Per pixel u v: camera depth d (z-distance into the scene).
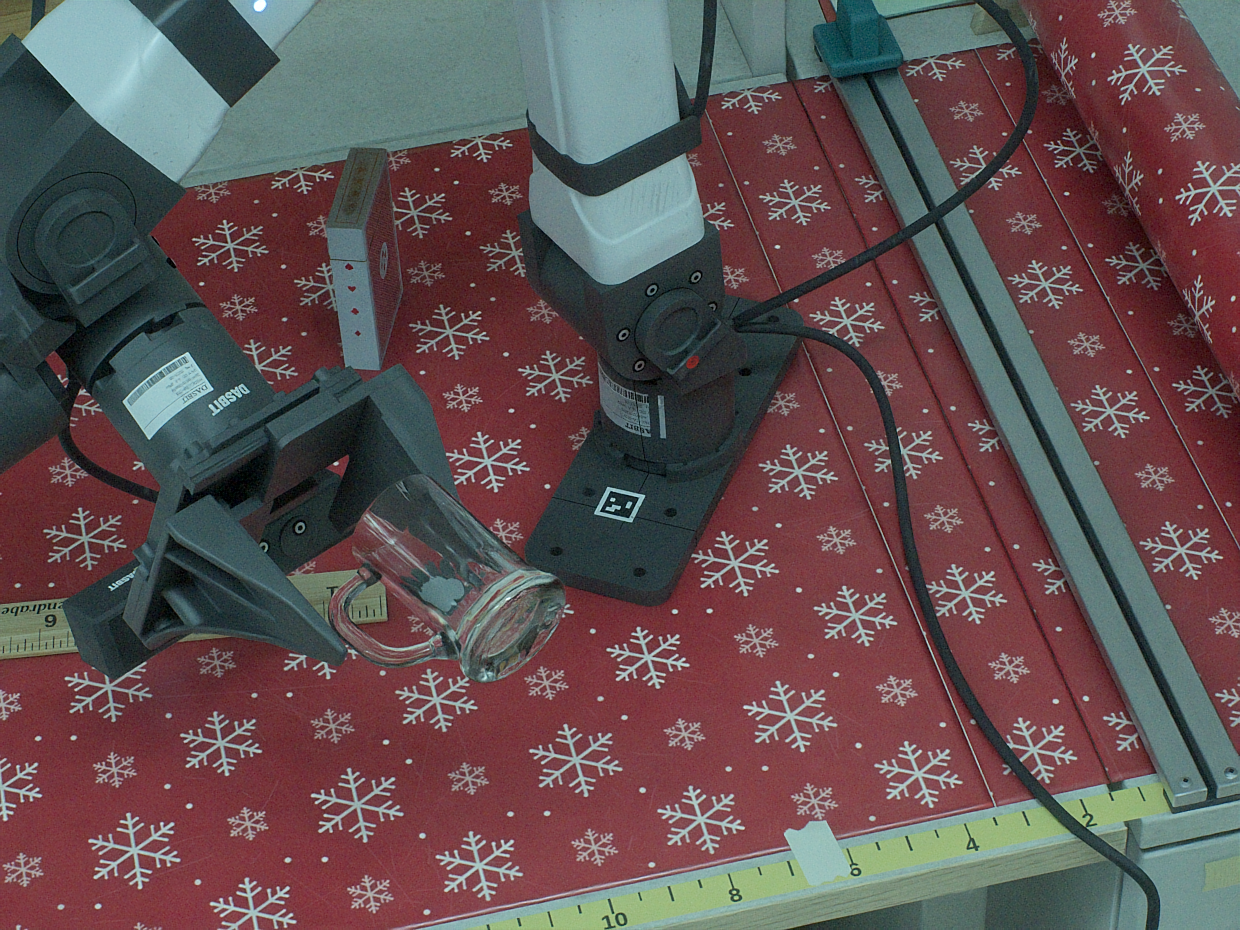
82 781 1.347
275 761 1.350
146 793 1.340
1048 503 1.426
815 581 1.414
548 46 1.264
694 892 1.291
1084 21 1.572
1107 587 1.388
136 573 1.179
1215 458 1.460
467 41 1.713
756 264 1.571
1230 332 1.423
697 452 1.443
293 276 1.578
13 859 1.318
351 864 1.309
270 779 1.343
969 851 1.301
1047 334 1.525
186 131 1.151
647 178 1.322
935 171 1.599
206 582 1.177
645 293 1.352
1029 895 1.527
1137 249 1.567
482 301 1.559
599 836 1.314
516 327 1.544
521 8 1.267
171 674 1.389
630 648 1.389
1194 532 1.426
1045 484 1.435
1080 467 1.442
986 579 1.410
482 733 1.357
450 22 1.726
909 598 1.404
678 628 1.396
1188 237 1.462
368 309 1.498
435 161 1.639
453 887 1.298
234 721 1.368
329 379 1.182
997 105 1.654
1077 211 1.590
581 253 1.341
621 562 1.413
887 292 1.552
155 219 1.166
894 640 1.386
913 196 1.585
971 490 1.451
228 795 1.338
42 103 1.153
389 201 1.518
